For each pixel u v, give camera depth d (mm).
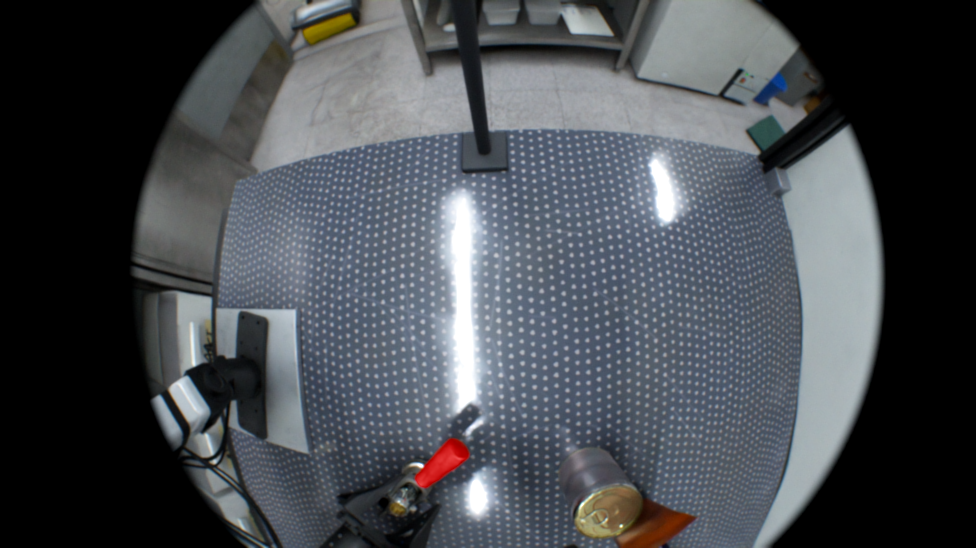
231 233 396
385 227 390
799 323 361
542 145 406
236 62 810
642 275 377
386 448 347
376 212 394
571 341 366
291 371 348
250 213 401
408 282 379
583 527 231
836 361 257
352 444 347
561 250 383
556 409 354
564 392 357
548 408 354
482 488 338
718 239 384
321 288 379
